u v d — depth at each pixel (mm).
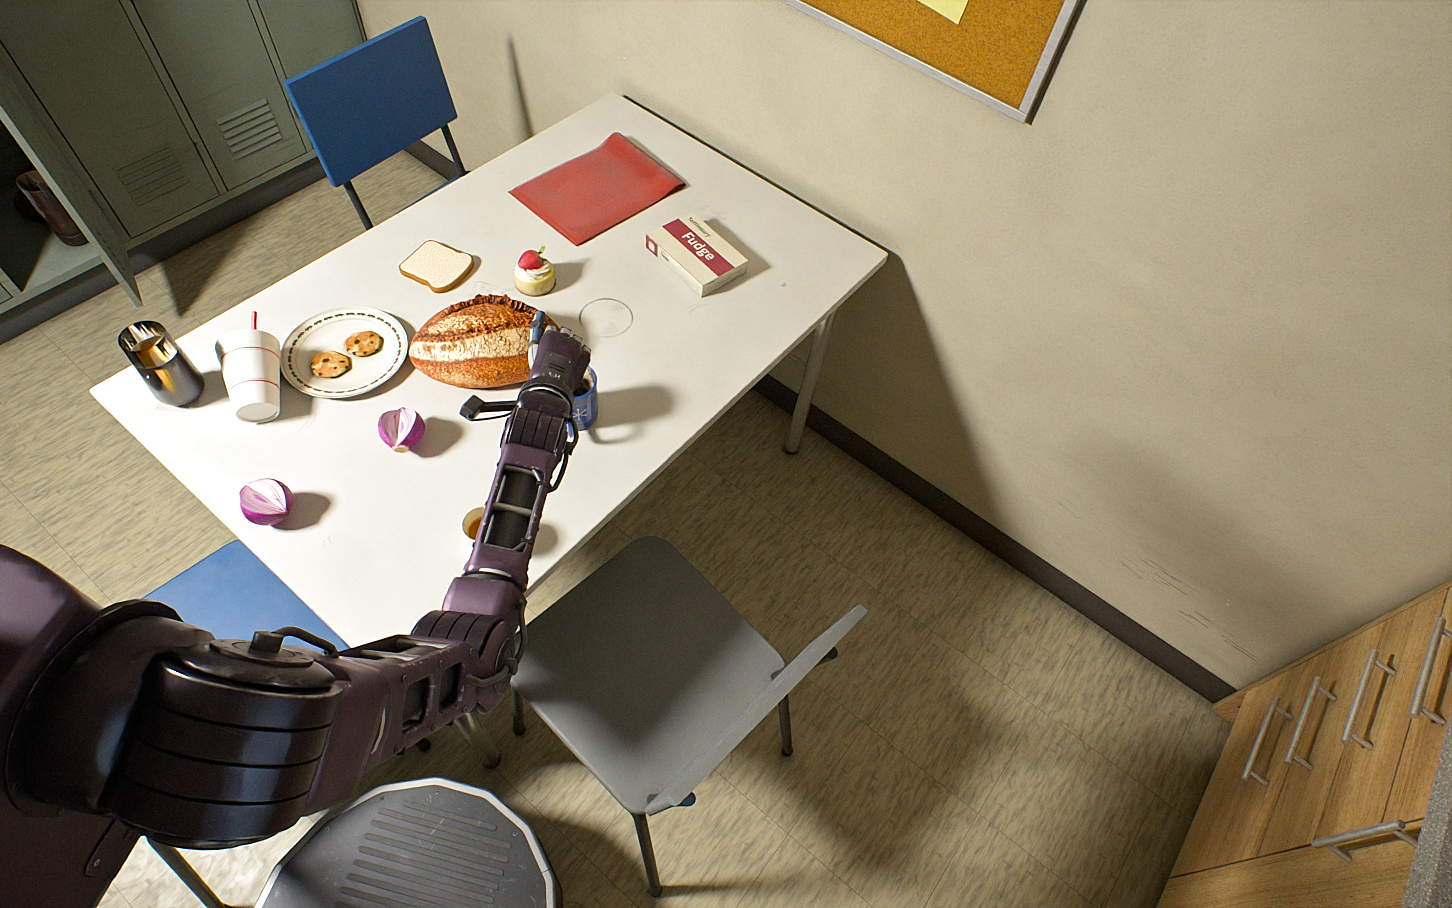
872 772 1858
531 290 1556
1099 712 1991
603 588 1554
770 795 1808
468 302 1425
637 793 1357
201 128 2339
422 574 1235
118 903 1579
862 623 2059
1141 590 1946
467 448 1367
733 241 1715
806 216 1783
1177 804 1886
